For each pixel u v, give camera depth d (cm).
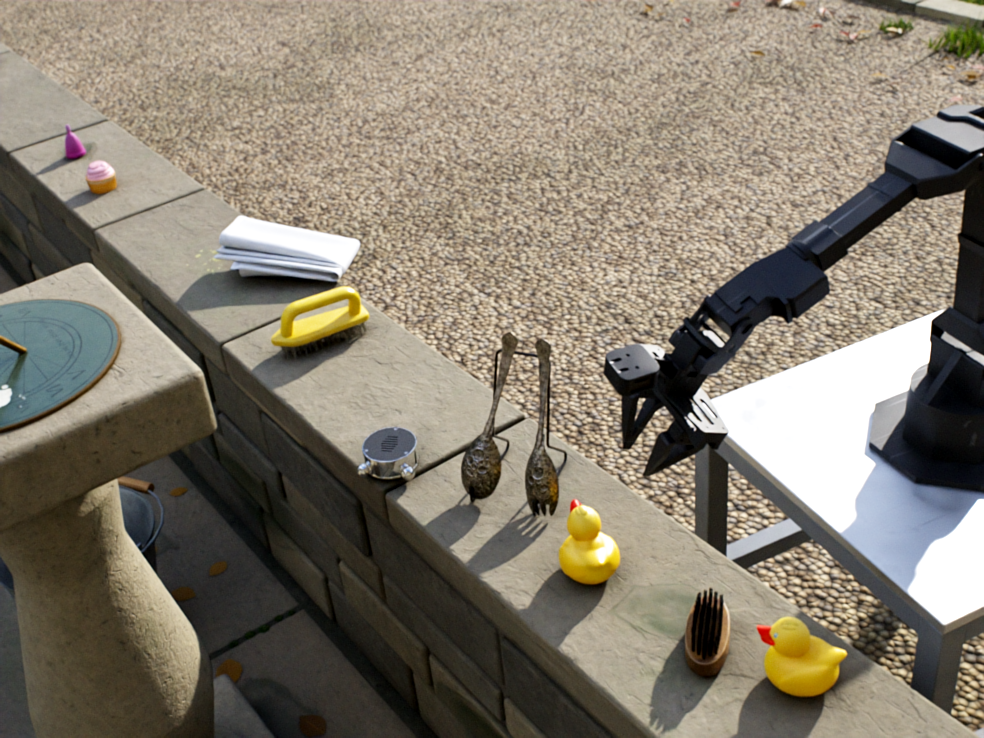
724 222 312.2
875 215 128.4
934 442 150.6
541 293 292.3
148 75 451.0
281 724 204.0
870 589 142.3
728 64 401.2
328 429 177.7
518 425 173.9
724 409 166.4
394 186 350.1
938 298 272.8
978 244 139.1
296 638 220.0
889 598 139.3
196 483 260.9
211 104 419.6
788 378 170.8
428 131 380.7
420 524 158.5
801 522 151.8
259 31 480.6
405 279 304.7
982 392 147.0
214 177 368.4
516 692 160.9
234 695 197.5
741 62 401.5
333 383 187.5
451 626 172.3
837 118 357.5
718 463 170.3
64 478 127.0
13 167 281.0
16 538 139.6
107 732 154.2
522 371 265.8
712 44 417.8
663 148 352.7
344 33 467.8
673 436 132.2
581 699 137.8
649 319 277.9
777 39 415.4
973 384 147.3
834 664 126.9
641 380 126.9
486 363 269.8
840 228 128.8
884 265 286.8
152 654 154.8
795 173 330.9
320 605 223.3
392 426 176.7
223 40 475.9
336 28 473.8
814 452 156.9
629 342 270.9
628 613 141.7
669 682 132.6
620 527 154.0
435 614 175.8
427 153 366.9
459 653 173.8
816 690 126.6
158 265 226.2
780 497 154.6
